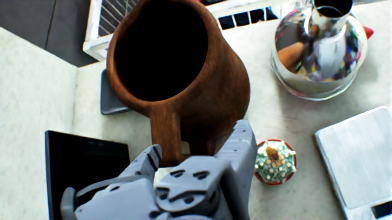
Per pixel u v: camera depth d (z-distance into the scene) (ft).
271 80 1.071
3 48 0.976
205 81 0.549
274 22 1.133
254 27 1.159
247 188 0.324
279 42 0.890
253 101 1.074
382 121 0.825
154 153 0.481
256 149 0.400
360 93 0.937
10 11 1.071
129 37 0.680
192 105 0.584
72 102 1.394
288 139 0.989
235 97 0.758
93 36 1.545
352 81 0.955
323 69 0.799
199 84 0.549
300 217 0.901
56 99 1.271
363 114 0.864
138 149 1.197
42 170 1.112
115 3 2.092
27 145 1.049
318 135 0.891
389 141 0.802
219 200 0.238
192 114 0.632
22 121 1.040
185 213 0.209
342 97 0.957
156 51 0.832
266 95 1.062
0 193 0.885
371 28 0.979
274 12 2.424
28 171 1.032
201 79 0.549
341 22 0.657
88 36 1.529
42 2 1.276
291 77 0.909
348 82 0.952
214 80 0.575
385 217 0.758
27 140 1.053
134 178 0.356
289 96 1.030
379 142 0.813
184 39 0.851
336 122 0.943
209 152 0.807
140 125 1.226
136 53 0.745
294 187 0.936
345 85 0.952
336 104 0.959
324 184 0.903
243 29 1.175
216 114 0.724
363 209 0.788
